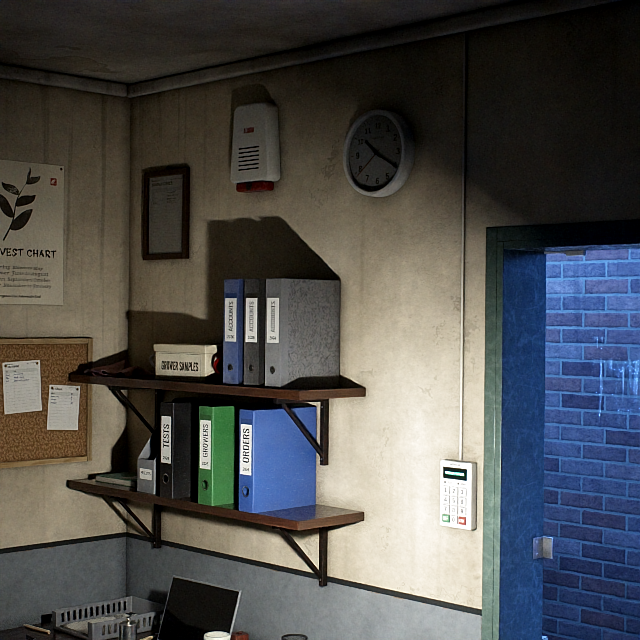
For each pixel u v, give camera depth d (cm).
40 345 449.1
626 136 322.8
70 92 458.2
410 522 374.8
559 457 562.6
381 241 383.9
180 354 417.5
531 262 359.5
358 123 385.5
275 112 415.9
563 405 561.2
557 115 338.1
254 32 385.7
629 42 322.3
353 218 392.4
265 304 386.2
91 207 465.0
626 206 322.7
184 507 406.9
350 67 393.7
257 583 423.5
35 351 447.7
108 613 456.5
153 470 422.1
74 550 461.1
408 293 375.9
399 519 378.0
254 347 386.0
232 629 397.6
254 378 385.9
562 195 336.8
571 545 557.7
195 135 448.6
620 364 540.4
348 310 393.7
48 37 395.2
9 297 441.3
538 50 342.6
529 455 359.7
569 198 335.2
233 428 403.3
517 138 347.5
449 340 364.5
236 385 392.1
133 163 475.1
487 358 354.1
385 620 381.8
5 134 439.9
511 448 353.8
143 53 418.2
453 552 363.0
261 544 422.3
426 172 371.1
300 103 409.8
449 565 364.0
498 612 350.8
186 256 449.6
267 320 381.7
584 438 553.2
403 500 376.9
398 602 378.0
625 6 323.2
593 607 549.4
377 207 385.1
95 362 466.8
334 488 397.7
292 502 394.7
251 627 425.6
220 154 438.6
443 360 366.1
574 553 556.6
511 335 353.3
